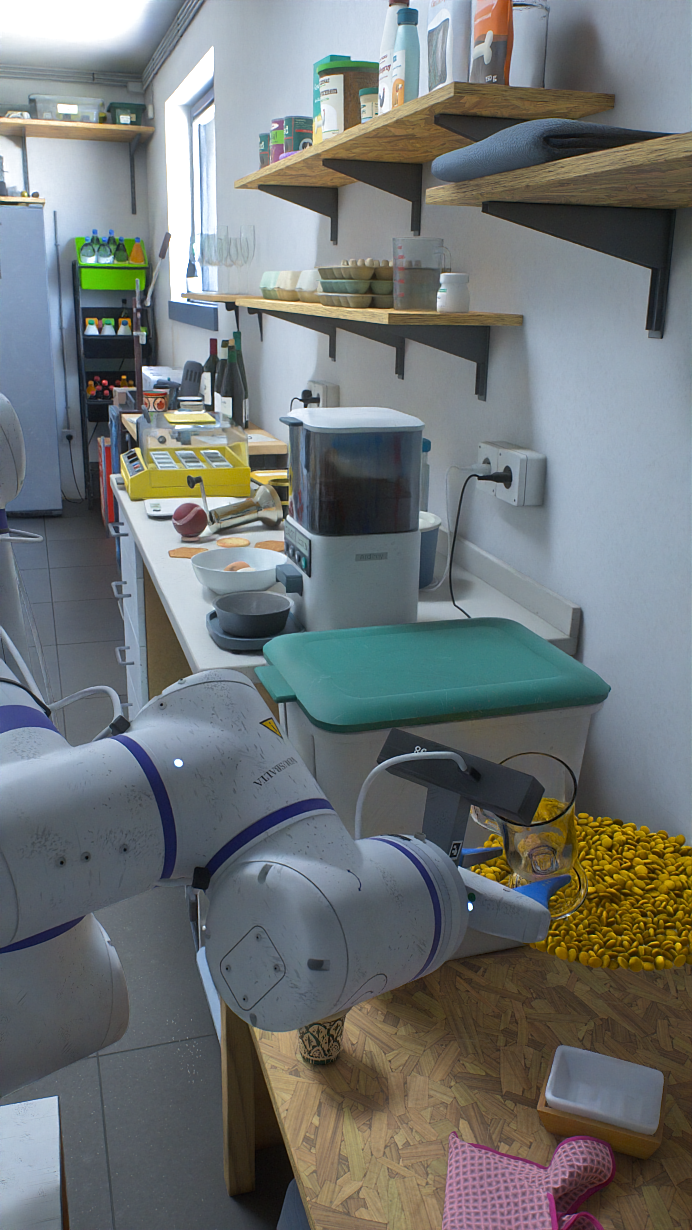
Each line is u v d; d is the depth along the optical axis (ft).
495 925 2.463
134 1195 5.463
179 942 7.563
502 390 6.038
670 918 3.361
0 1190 3.794
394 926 2.101
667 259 4.392
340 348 9.082
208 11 13.775
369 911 2.052
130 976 7.182
